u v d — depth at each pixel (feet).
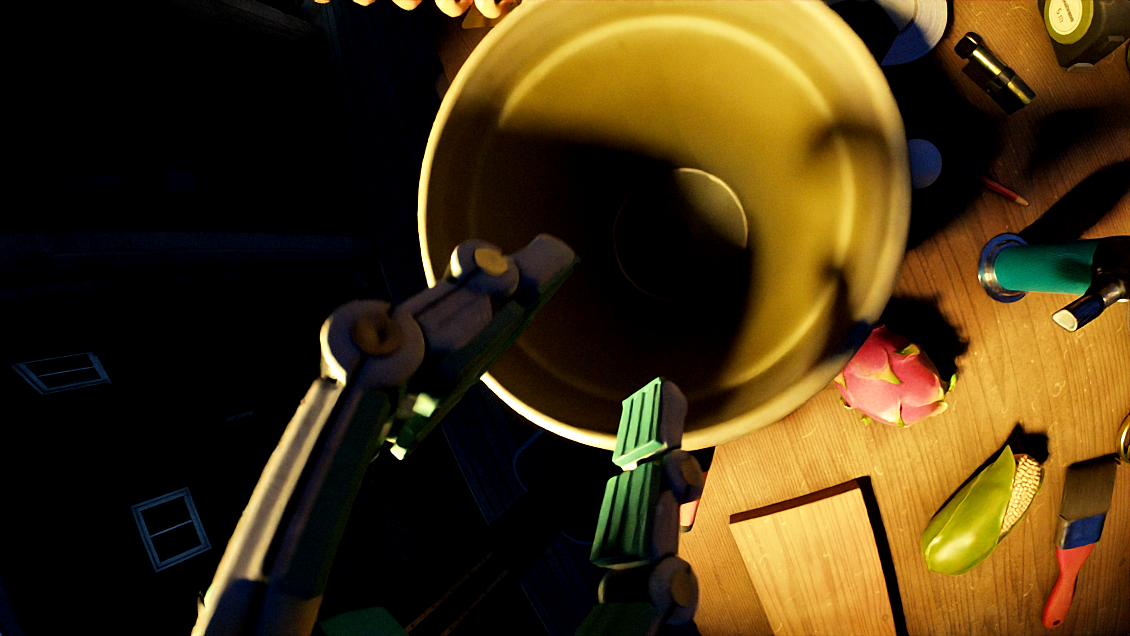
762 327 0.604
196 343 3.610
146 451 7.095
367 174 5.954
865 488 0.856
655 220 1.071
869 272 0.338
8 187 1.431
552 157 0.839
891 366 0.632
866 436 0.851
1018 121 0.499
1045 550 0.510
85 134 2.231
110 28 2.399
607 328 0.892
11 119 1.390
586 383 0.680
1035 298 0.549
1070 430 0.492
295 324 5.070
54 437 4.358
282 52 5.392
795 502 0.950
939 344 0.720
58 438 4.517
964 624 0.643
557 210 0.942
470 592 2.155
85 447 5.563
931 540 0.657
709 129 0.761
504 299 0.231
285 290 5.534
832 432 0.905
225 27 4.278
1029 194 0.522
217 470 8.782
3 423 2.720
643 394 0.347
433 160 0.631
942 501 0.723
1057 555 0.470
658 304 1.076
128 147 2.737
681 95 0.685
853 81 0.308
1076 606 0.404
